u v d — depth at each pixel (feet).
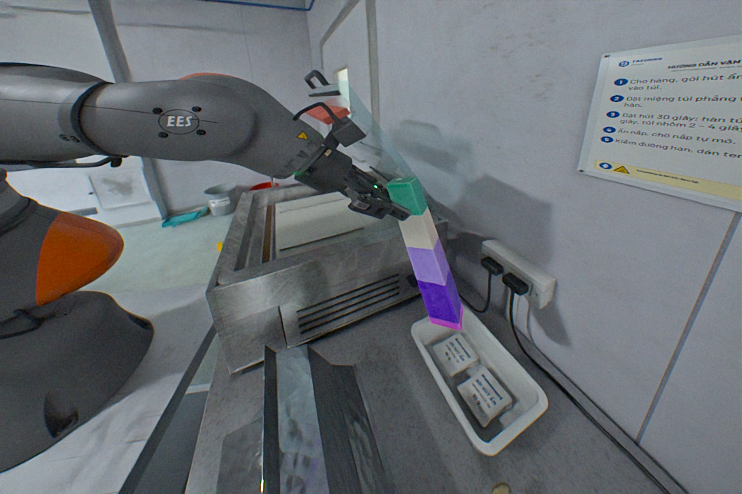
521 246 1.404
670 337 0.872
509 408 1.107
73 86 0.570
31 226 1.099
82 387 1.273
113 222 6.193
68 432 1.201
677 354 0.860
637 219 0.910
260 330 1.280
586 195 1.056
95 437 1.188
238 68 6.842
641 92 0.841
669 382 0.893
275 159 0.765
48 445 1.155
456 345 1.366
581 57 1.000
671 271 0.846
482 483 0.909
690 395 0.846
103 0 5.463
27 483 1.050
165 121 0.555
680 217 0.807
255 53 6.923
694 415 0.844
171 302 1.974
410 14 2.121
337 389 1.139
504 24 1.300
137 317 1.707
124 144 0.560
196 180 7.090
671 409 0.898
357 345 1.428
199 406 2.118
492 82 1.426
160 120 0.552
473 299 1.717
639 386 0.979
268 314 1.277
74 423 1.224
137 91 0.556
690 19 0.730
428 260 0.954
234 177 7.495
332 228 1.847
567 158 1.105
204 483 0.932
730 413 0.768
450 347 1.356
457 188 1.868
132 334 1.559
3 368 1.106
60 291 1.208
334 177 0.857
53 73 0.662
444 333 1.469
